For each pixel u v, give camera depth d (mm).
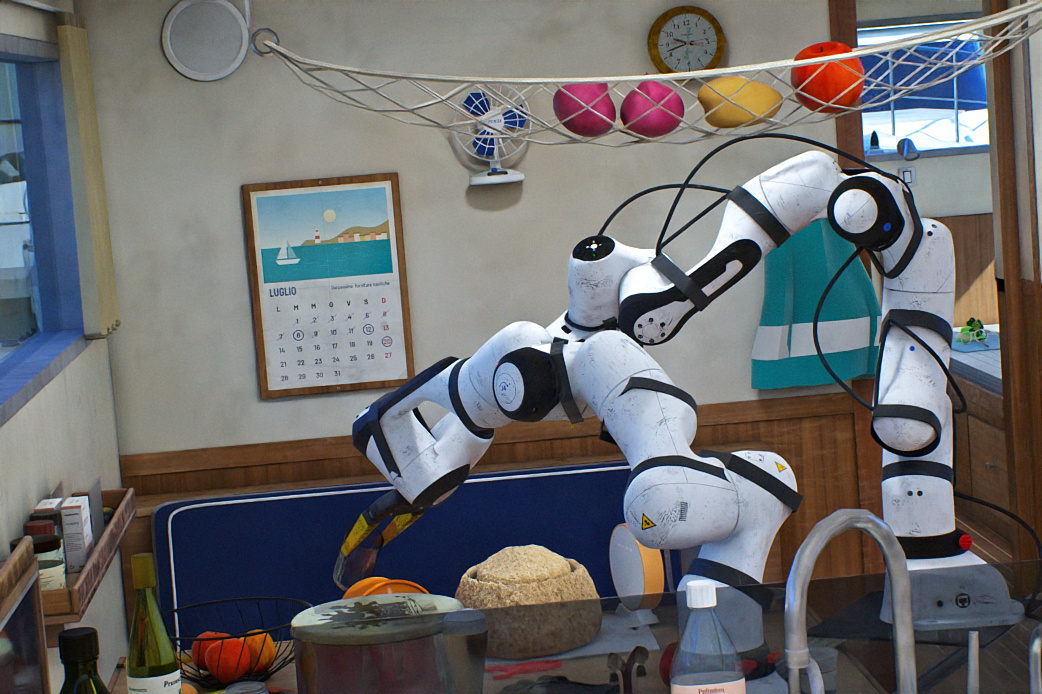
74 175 4098
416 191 4593
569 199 4614
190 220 4571
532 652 3667
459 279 4618
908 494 3591
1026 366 6749
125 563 4486
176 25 4517
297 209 4567
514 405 3156
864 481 4710
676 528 2915
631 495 2941
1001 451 7564
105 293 4222
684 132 4614
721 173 4628
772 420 4689
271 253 4573
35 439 3528
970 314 9209
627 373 3072
